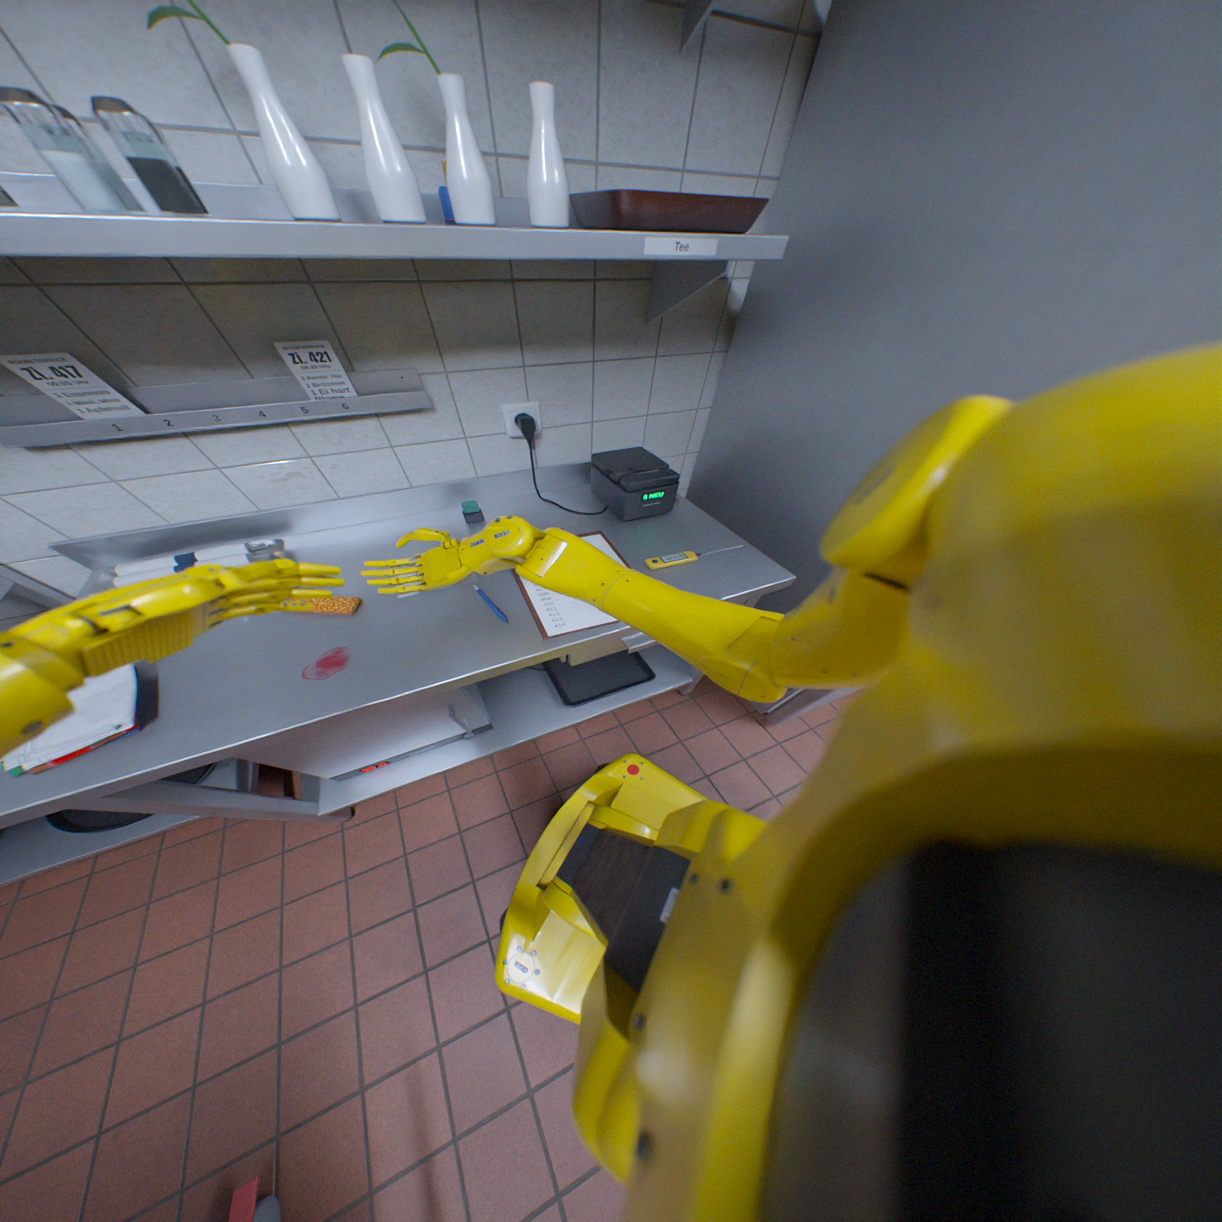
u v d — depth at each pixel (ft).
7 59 1.188
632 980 0.937
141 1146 2.370
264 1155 2.356
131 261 1.580
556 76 1.598
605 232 1.494
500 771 4.062
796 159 1.971
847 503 0.667
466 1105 2.505
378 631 2.133
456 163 1.333
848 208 1.869
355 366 2.150
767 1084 0.253
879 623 0.644
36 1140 2.378
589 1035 0.738
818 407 2.400
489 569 1.869
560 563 1.592
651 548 2.750
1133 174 1.215
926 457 0.442
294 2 1.278
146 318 1.721
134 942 3.039
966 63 1.402
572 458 3.218
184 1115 2.455
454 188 1.383
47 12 1.156
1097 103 1.219
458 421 2.613
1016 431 0.337
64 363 1.639
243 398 2.056
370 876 3.379
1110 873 0.169
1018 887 0.194
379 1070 2.602
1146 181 1.202
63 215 1.035
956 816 0.218
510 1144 2.402
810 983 0.258
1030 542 0.214
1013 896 0.194
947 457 0.423
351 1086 2.551
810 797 0.332
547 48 1.534
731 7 1.621
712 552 2.690
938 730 0.190
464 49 1.467
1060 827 0.182
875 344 2.002
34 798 1.484
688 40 1.603
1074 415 0.291
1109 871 0.170
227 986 2.874
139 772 1.563
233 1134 2.408
